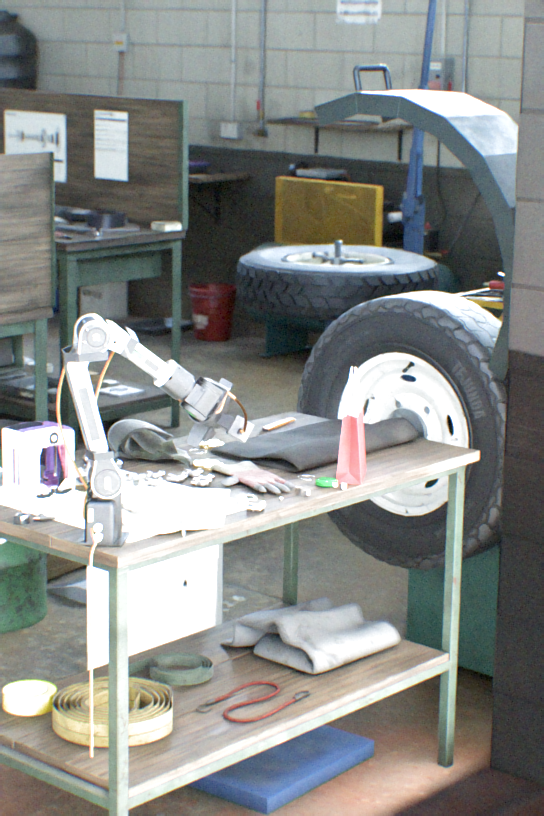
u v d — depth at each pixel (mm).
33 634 5339
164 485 3935
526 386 4210
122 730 3545
